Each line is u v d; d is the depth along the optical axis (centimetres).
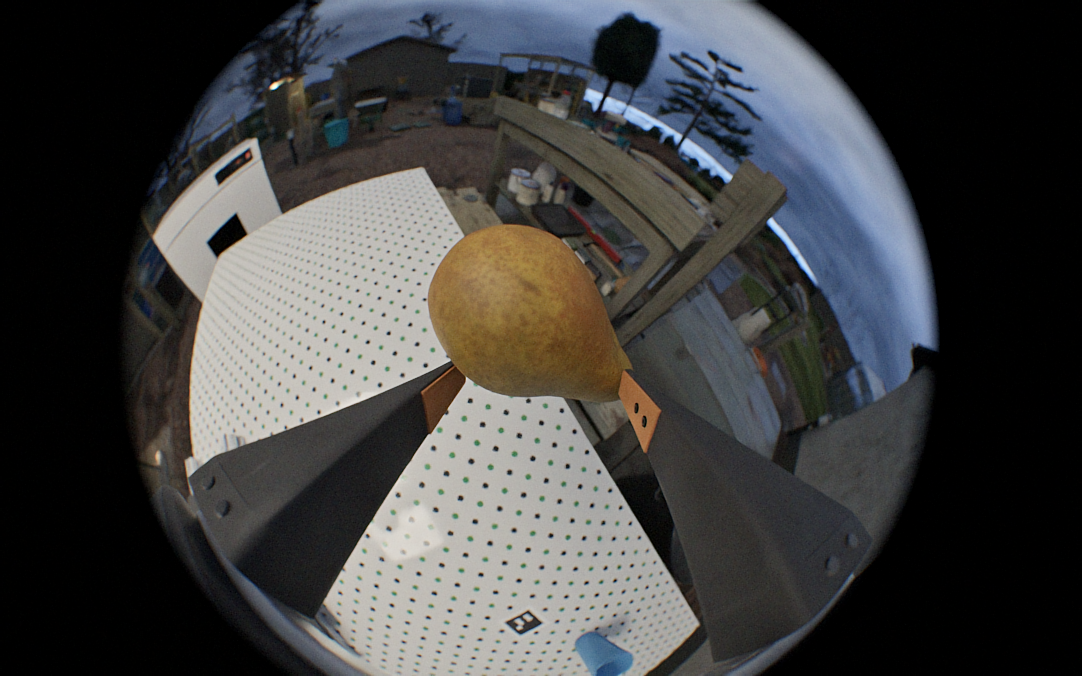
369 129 254.0
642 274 89.9
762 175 35.2
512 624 17.9
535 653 14.7
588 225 149.9
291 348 28.0
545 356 7.6
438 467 28.1
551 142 89.4
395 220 46.4
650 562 26.2
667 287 80.9
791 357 248.3
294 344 28.4
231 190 24.9
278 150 199.6
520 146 279.5
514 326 7.0
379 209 47.2
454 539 23.8
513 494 28.8
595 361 9.3
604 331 9.2
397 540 21.5
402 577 18.6
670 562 41.8
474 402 33.5
